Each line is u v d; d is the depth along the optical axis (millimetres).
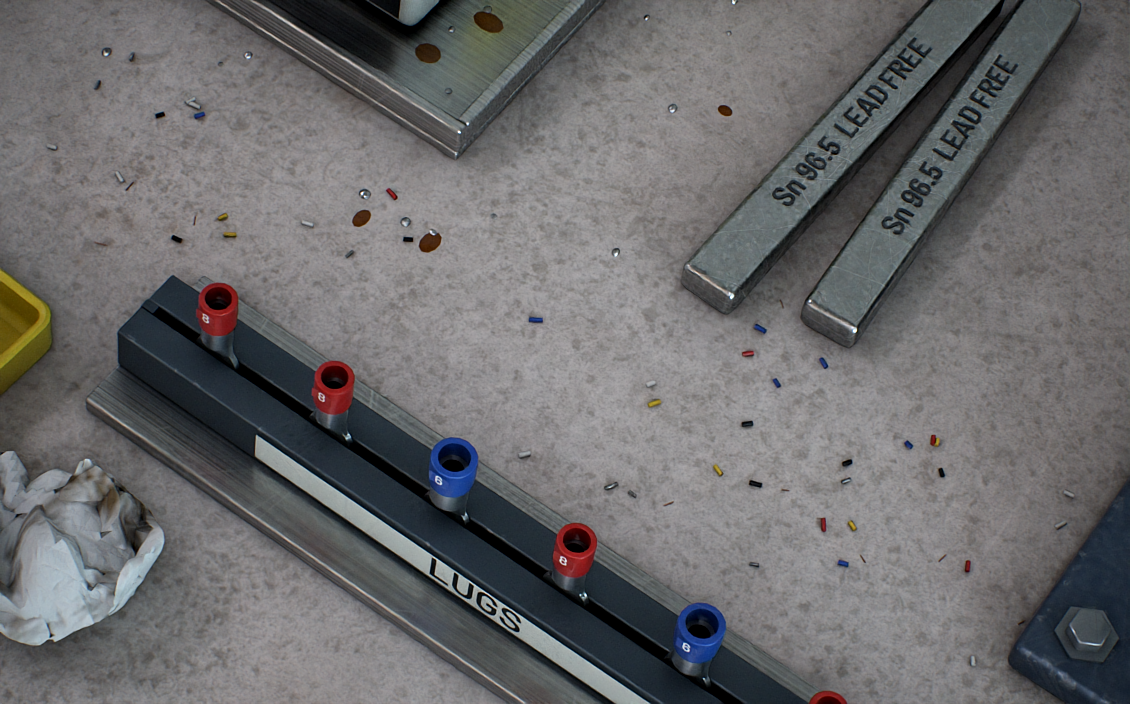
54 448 825
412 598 806
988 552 841
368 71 887
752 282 871
